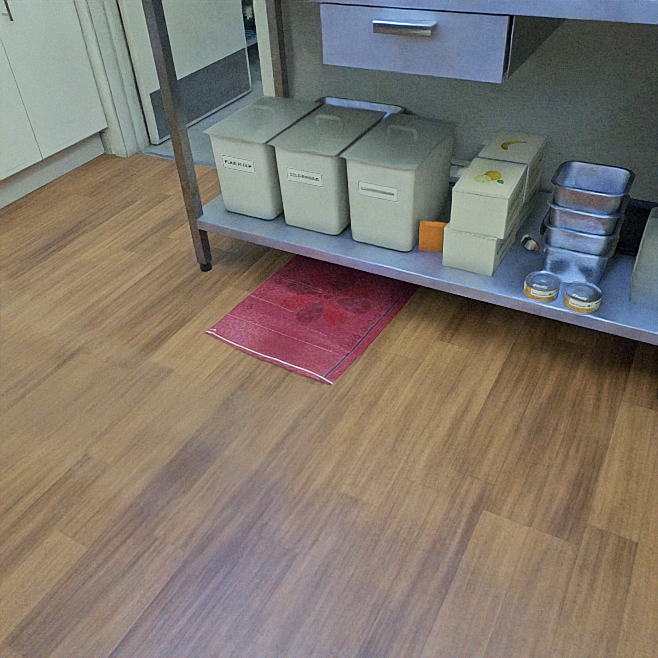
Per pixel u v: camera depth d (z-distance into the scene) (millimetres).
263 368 1779
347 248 1864
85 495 1474
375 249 1851
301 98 2342
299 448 1547
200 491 1464
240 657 1169
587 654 1140
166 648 1190
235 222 2021
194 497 1452
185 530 1386
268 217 2009
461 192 1616
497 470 1464
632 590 1226
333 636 1190
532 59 1883
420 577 1271
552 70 1874
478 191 1606
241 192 2000
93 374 1799
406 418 1604
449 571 1278
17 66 2460
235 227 1997
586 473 1444
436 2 1294
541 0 1201
